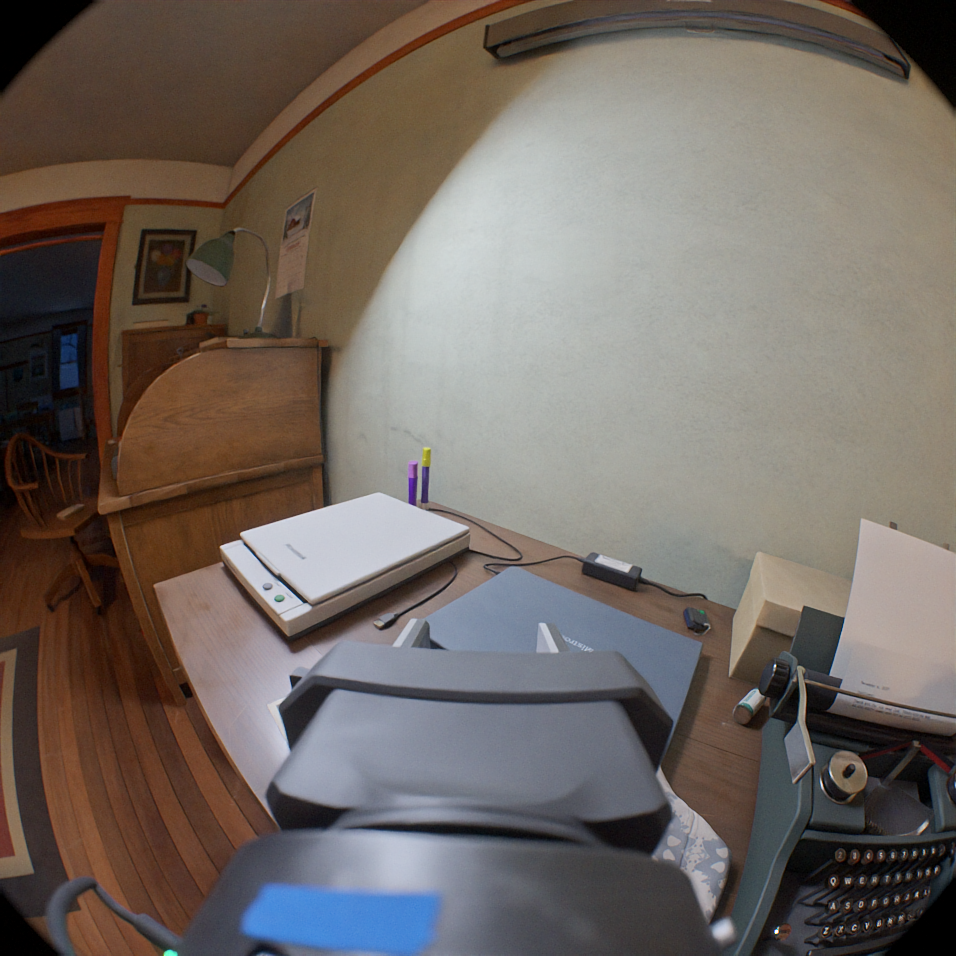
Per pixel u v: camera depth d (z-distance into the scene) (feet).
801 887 0.306
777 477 1.631
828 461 1.414
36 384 12.216
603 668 0.323
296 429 3.700
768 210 1.251
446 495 3.191
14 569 3.693
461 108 2.177
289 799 0.166
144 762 2.151
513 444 2.682
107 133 2.198
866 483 1.269
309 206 3.690
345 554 1.801
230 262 2.794
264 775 0.794
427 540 2.035
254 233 2.976
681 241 1.646
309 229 3.748
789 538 1.628
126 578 2.450
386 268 3.092
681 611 1.772
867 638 0.672
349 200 3.235
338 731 0.237
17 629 2.598
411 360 3.126
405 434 3.353
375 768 0.203
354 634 1.492
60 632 3.102
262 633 1.392
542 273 2.238
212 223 5.866
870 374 1.142
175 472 2.735
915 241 0.641
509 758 0.220
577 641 1.452
